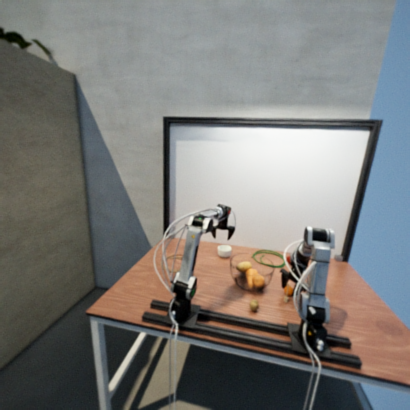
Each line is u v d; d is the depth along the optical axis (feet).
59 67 5.222
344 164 4.456
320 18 4.410
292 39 4.590
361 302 3.478
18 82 4.339
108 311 3.020
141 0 4.961
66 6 5.313
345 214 4.689
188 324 2.715
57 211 5.561
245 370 4.792
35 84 4.683
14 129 4.349
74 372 4.572
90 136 6.051
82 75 5.664
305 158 4.586
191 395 4.248
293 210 4.904
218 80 5.064
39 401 4.026
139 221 6.423
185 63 5.111
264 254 4.940
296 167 4.668
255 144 4.731
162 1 4.884
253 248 5.295
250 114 5.112
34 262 5.059
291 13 4.483
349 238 4.669
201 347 5.304
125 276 3.869
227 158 4.934
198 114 5.341
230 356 5.106
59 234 5.692
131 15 5.080
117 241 6.755
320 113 4.828
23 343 4.979
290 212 4.930
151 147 5.785
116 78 5.512
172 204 5.513
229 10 4.680
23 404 3.967
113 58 5.404
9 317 4.607
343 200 4.629
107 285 7.279
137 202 6.279
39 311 5.316
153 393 4.250
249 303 3.323
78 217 6.305
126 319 2.893
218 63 4.976
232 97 5.096
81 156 6.196
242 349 2.578
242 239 5.340
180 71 5.176
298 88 4.791
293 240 5.073
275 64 4.763
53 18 5.446
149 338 5.485
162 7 4.914
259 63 4.817
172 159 5.220
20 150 4.504
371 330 2.913
